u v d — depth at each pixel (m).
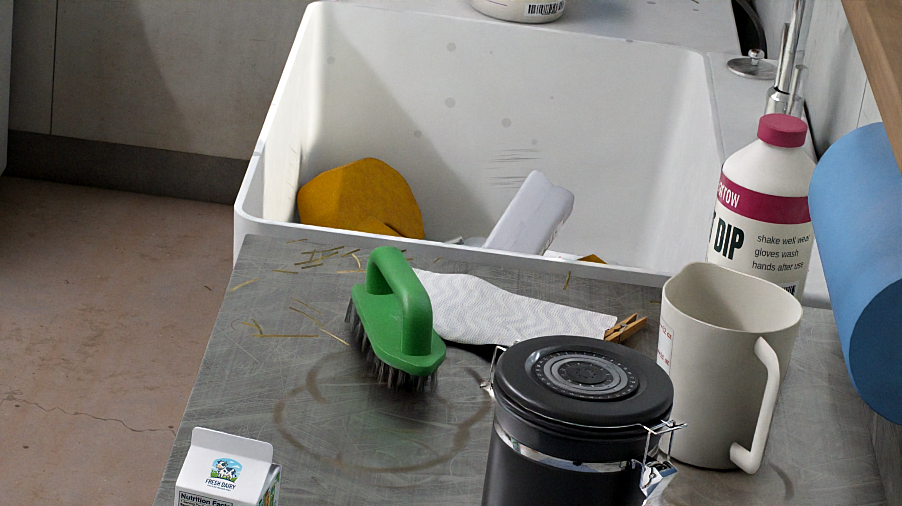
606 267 2.216
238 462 1.591
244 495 1.575
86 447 3.565
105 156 4.469
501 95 2.899
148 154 4.463
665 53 2.869
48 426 3.611
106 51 4.383
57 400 3.692
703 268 1.914
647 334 2.087
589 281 2.180
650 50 2.869
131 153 4.464
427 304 1.912
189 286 4.140
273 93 4.400
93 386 3.750
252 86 4.396
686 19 3.143
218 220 4.425
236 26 4.348
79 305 4.016
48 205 4.394
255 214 2.371
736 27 3.146
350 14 2.870
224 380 1.907
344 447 1.827
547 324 2.077
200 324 4.005
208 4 4.333
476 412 1.908
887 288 1.386
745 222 1.972
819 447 1.924
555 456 1.558
